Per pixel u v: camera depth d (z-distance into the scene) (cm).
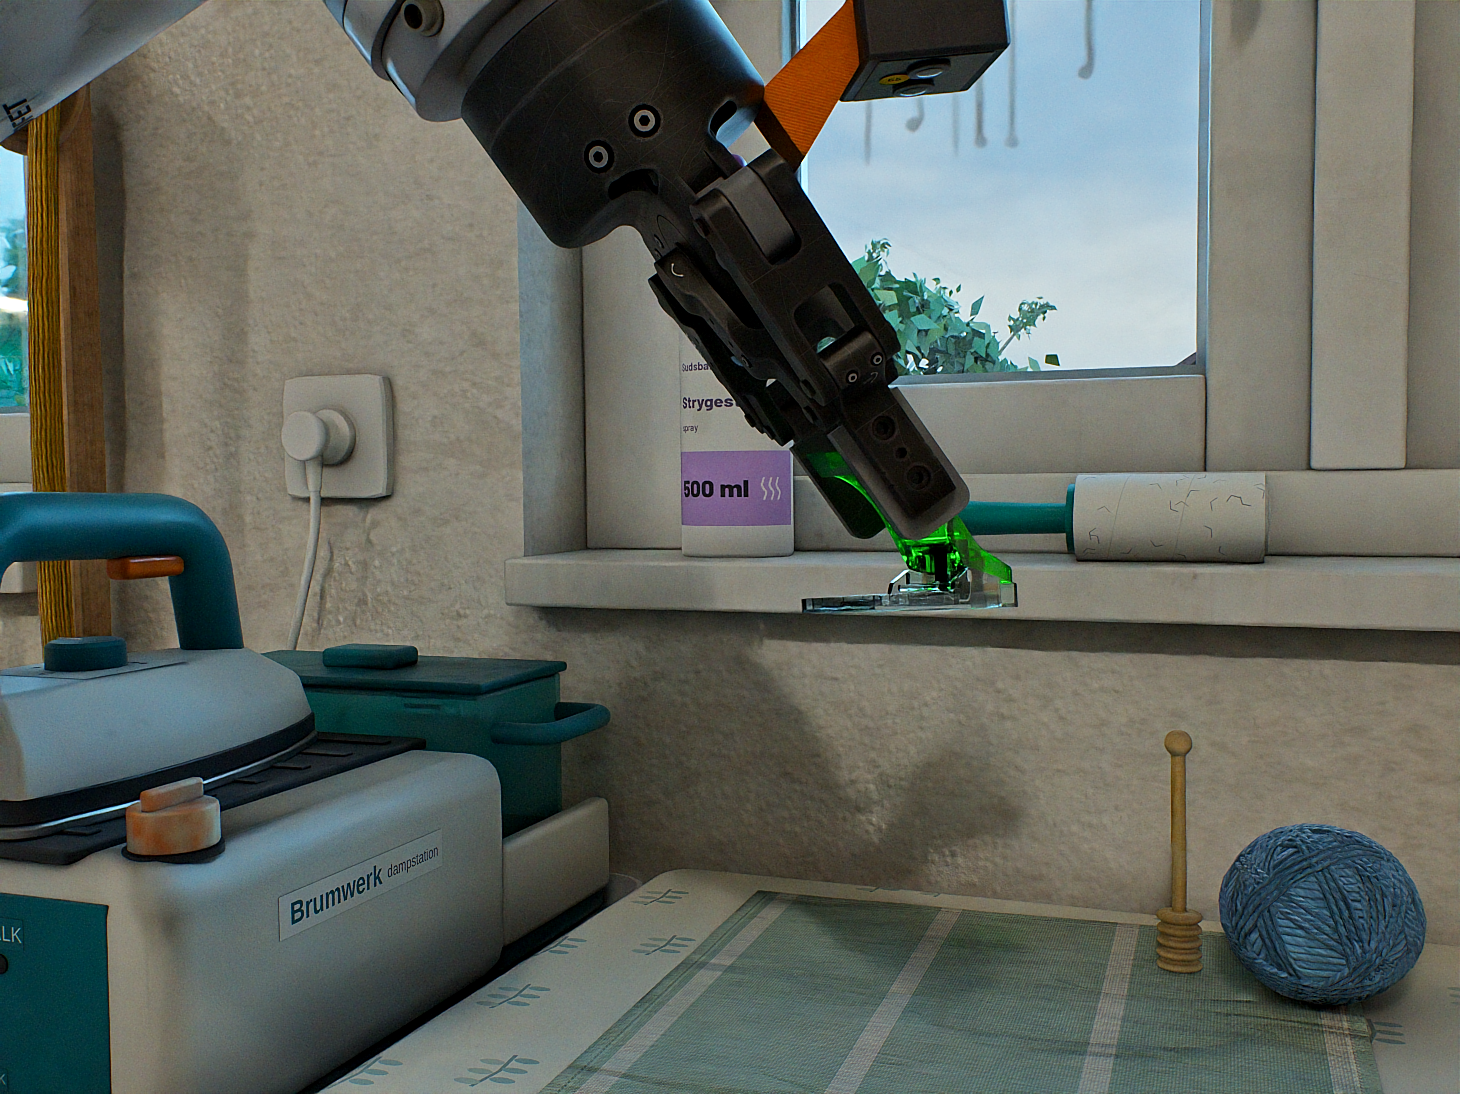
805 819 89.0
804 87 40.8
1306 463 88.3
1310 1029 60.7
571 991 66.3
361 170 98.1
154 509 68.5
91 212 102.6
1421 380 85.8
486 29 38.4
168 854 56.1
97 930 54.7
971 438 95.7
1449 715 75.7
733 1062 57.8
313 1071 62.3
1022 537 91.6
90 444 102.6
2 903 56.4
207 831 57.0
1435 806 76.1
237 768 68.3
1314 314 84.8
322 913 62.4
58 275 94.7
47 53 38.2
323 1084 65.3
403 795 69.0
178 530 69.6
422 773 71.8
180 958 54.9
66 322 100.8
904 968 68.4
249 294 102.0
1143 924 75.0
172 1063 54.8
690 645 91.2
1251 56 88.2
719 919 76.5
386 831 66.7
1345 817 77.7
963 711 85.0
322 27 98.6
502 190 94.2
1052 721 83.1
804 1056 58.4
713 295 39.3
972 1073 56.5
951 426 96.1
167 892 54.7
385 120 97.2
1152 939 72.2
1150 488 80.9
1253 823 79.5
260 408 102.2
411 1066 58.2
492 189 94.5
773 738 89.5
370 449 97.9
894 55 40.2
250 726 69.8
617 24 37.7
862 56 40.3
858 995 65.1
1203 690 80.0
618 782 93.6
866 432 38.1
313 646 101.7
